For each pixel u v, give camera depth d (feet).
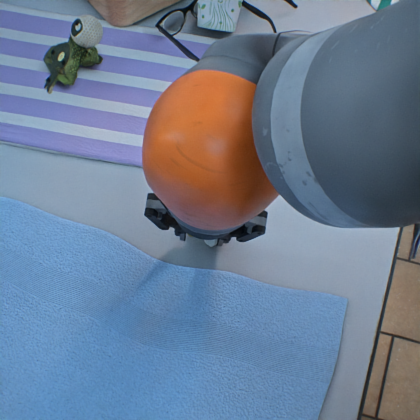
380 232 3.431
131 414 2.997
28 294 3.257
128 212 3.480
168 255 3.369
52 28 4.042
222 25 3.886
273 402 3.021
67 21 4.070
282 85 1.798
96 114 3.753
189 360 3.110
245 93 2.255
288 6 4.141
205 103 2.201
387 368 6.280
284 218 3.466
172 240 3.407
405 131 1.593
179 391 3.044
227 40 2.398
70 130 3.699
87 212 3.480
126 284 3.279
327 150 1.679
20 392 3.041
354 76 1.635
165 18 3.895
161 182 2.241
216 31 4.047
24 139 3.670
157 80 3.863
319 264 3.349
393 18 1.623
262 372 3.085
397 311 6.537
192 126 2.164
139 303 3.237
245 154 2.162
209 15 3.876
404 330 6.449
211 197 2.194
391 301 6.584
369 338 3.175
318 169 1.714
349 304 3.252
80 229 3.411
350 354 3.139
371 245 3.397
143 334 3.166
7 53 3.950
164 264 3.321
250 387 3.053
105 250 3.358
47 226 3.418
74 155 3.632
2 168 3.601
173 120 2.188
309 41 1.835
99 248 3.363
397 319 6.499
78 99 3.800
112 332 3.170
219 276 3.283
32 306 3.229
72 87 3.839
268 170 1.865
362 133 1.623
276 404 3.016
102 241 3.380
